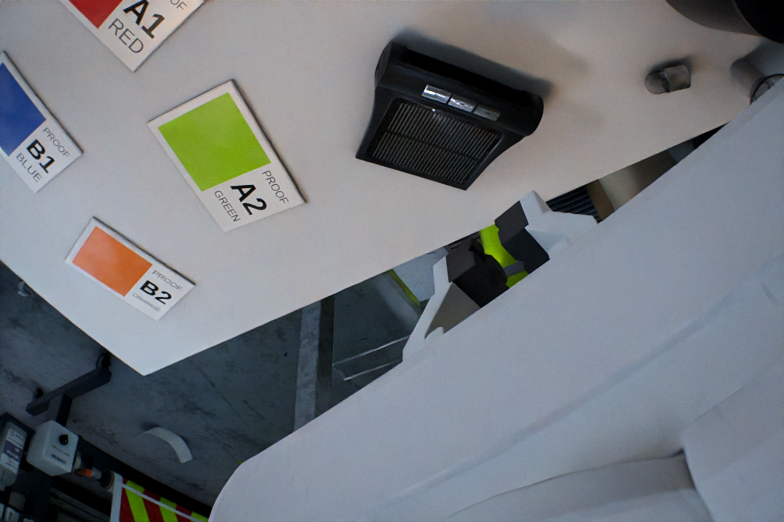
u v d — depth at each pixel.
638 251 0.091
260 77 0.292
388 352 1.972
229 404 2.185
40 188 0.323
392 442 0.106
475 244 0.161
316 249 0.388
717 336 0.070
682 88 0.292
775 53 0.284
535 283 0.107
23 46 0.248
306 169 0.339
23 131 0.288
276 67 0.288
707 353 0.070
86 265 0.379
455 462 0.090
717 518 0.050
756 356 0.063
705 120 0.325
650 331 0.078
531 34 0.283
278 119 0.312
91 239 0.361
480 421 0.093
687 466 0.059
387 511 0.097
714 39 0.281
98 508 3.105
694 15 0.256
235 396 2.141
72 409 2.234
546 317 0.099
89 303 0.413
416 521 0.090
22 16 0.234
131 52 0.266
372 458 0.107
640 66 0.297
